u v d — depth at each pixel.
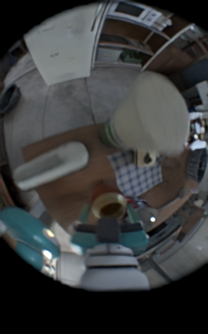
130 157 0.314
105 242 0.067
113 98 0.997
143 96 0.056
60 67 0.508
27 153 0.197
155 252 0.597
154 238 0.690
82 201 0.263
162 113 0.062
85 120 0.908
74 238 0.065
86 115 0.908
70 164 0.150
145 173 0.339
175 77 1.477
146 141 0.065
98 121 0.954
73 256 0.651
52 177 0.142
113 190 0.198
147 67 1.059
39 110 0.714
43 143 0.219
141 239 0.071
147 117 0.057
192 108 1.283
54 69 0.492
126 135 0.087
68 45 0.290
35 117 0.702
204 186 1.219
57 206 0.231
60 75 0.621
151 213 0.239
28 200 0.643
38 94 0.680
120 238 0.071
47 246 0.098
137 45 0.578
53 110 0.779
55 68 0.486
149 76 0.058
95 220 0.278
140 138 0.071
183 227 0.771
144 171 0.336
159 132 0.061
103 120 0.971
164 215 0.417
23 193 0.622
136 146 0.092
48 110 0.757
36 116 0.706
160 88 0.062
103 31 0.411
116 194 0.186
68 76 0.698
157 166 0.358
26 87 0.577
